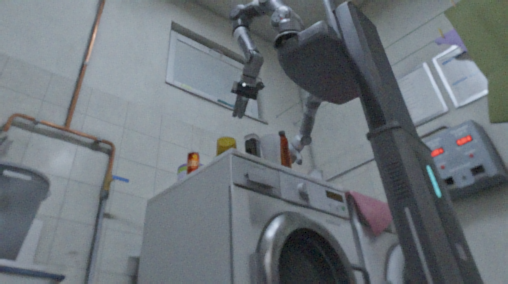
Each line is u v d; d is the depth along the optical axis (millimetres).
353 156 2544
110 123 1955
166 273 1404
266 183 1405
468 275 964
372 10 2984
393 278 1533
